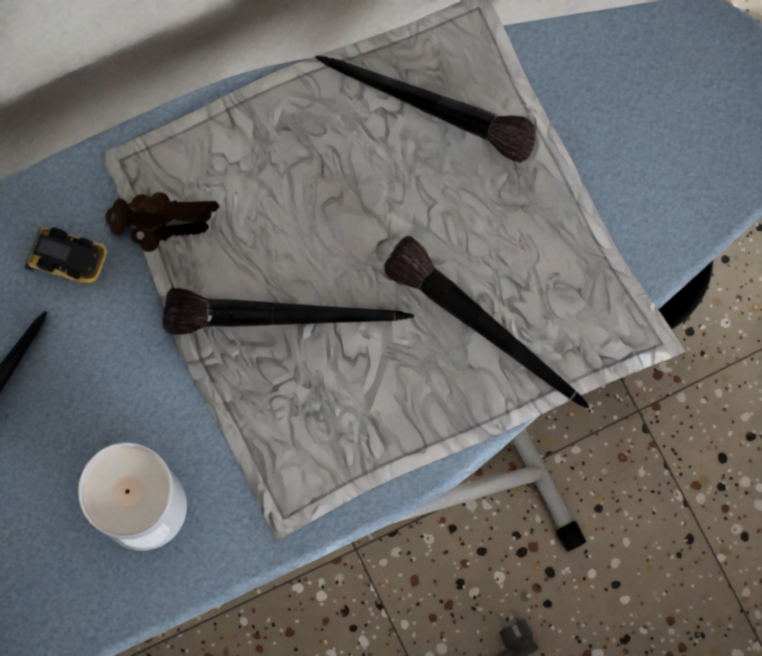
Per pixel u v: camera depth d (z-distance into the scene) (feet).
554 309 3.312
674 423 6.181
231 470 3.227
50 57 3.425
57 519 3.201
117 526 3.003
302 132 3.426
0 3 3.118
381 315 3.283
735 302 6.315
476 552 6.050
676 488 6.110
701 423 6.180
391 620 5.982
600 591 6.004
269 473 3.221
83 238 3.290
